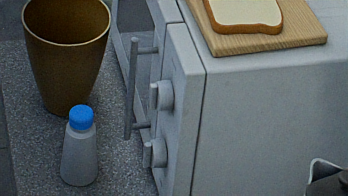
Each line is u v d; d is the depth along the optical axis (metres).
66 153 1.320
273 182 1.332
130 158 1.411
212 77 1.173
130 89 1.304
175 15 1.255
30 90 1.489
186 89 1.169
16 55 1.553
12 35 3.116
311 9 1.337
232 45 1.195
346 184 1.099
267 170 1.313
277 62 1.213
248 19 1.226
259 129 1.260
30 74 1.521
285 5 1.299
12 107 1.448
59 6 1.461
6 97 1.463
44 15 1.450
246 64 1.195
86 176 1.337
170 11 1.260
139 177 1.382
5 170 2.613
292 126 1.283
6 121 1.421
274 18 1.241
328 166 1.167
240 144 1.261
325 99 1.280
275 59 1.218
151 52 1.284
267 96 1.231
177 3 1.286
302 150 1.319
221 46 1.188
